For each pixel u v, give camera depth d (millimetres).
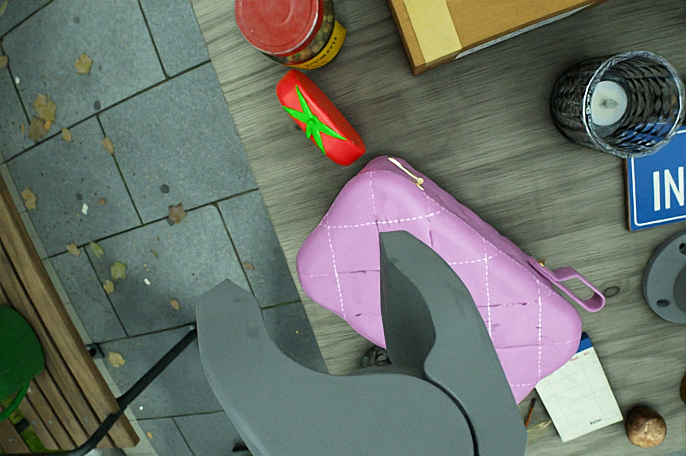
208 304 158
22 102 1300
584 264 397
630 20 321
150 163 1285
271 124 407
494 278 286
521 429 104
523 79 354
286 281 1335
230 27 384
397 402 113
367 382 119
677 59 322
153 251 1387
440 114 377
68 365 1019
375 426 109
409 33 249
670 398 426
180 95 1196
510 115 366
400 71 371
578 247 393
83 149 1312
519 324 293
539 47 343
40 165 1365
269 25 275
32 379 1078
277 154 416
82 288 1506
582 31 332
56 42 1208
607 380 432
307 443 106
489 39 262
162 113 1224
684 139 335
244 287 1371
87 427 1091
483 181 389
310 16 268
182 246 1362
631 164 352
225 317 149
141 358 1564
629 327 409
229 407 117
